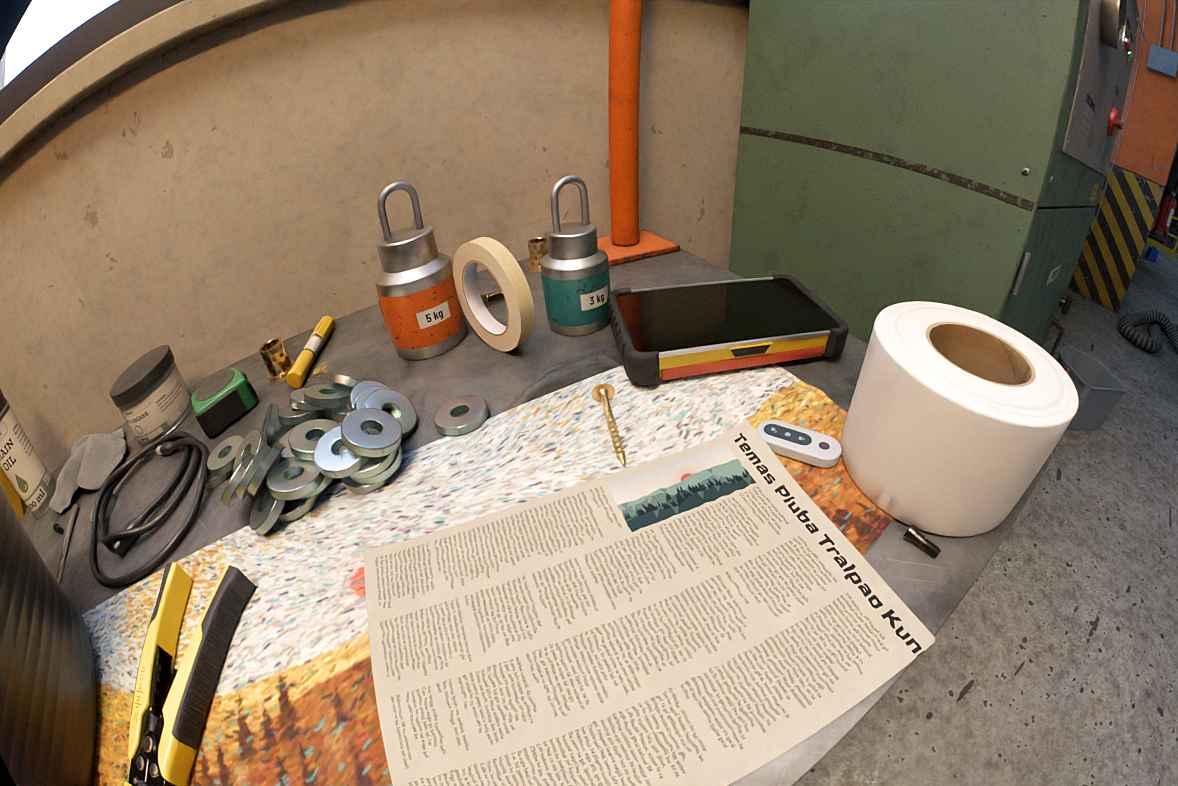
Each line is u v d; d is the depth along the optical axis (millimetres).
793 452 333
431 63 419
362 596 212
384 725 157
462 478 297
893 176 574
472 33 428
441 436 330
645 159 720
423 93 437
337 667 173
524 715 180
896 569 266
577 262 420
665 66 635
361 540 242
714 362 404
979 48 395
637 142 580
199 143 250
